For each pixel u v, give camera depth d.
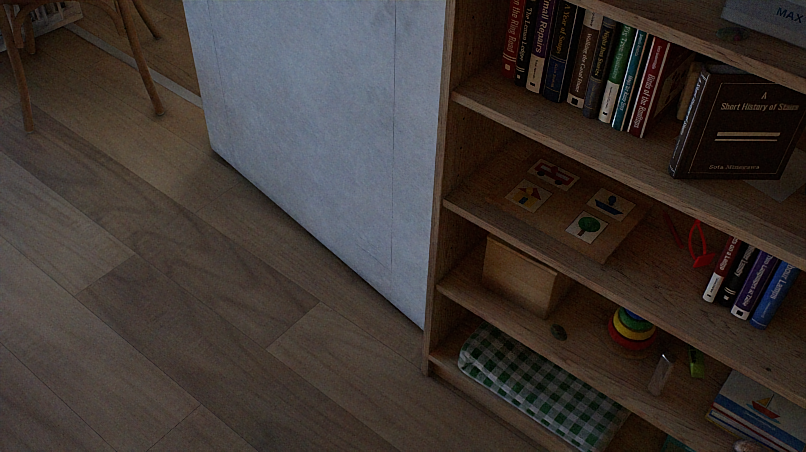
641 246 1.347
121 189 2.238
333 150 1.798
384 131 1.599
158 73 2.633
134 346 1.861
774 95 1.012
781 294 1.165
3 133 2.403
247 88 1.977
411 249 1.750
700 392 1.421
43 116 2.465
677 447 1.580
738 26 0.958
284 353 1.855
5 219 2.146
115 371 1.811
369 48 1.498
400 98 1.501
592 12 1.116
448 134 1.321
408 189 1.638
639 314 1.261
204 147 2.375
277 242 2.105
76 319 1.913
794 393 1.146
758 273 1.170
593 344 1.491
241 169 2.262
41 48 2.729
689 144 1.069
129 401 1.757
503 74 1.283
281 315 1.934
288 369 1.824
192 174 2.289
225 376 1.807
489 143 1.472
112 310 1.935
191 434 1.702
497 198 1.407
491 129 1.450
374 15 1.436
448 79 1.236
